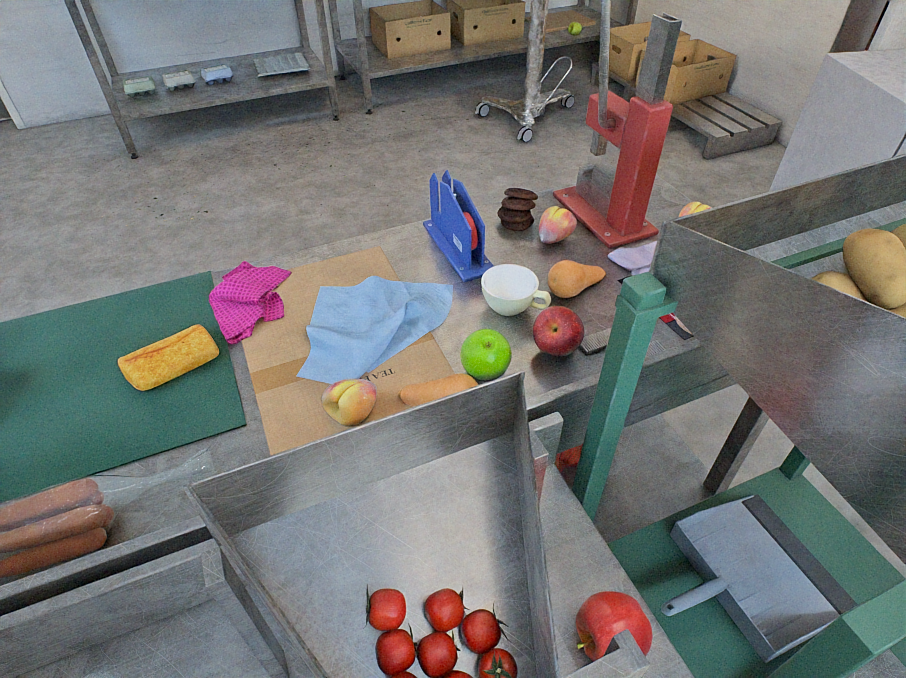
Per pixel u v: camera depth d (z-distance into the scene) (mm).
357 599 470
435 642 439
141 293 1076
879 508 568
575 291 1029
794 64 2968
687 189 2848
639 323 601
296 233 2618
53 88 3334
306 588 469
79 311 1044
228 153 3156
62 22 3161
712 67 3192
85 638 639
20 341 995
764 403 596
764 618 1011
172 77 3135
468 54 3526
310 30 3671
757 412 1201
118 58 3366
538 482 562
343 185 2908
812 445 583
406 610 471
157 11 3297
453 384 836
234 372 946
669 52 956
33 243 2585
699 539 1112
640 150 1052
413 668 454
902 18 2727
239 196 2845
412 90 3726
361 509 502
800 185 610
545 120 3401
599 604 615
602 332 989
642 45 3366
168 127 3387
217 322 1025
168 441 847
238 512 464
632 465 1479
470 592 483
